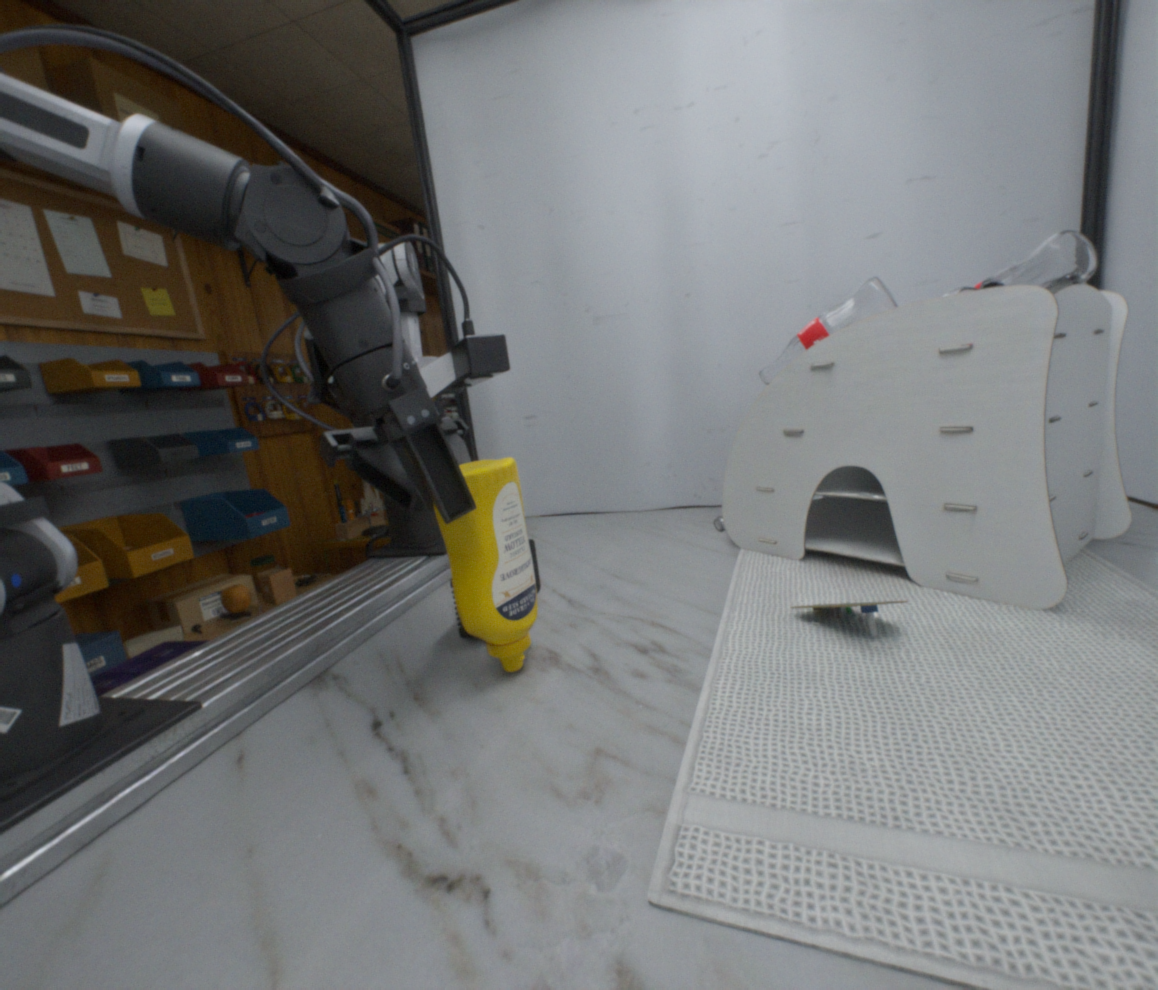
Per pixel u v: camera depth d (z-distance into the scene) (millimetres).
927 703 358
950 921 219
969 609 481
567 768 340
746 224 896
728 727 358
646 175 919
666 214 925
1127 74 712
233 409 1774
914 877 239
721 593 591
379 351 363
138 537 1392
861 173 841
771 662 432
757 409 659
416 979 224
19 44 268
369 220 346
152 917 268
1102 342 551
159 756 372
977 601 495
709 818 285
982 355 458
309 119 1975
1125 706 332
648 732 366
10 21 1264
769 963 214
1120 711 329
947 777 294
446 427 539
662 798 306
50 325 1289
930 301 481
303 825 318
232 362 1763
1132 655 384
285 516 1647
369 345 359
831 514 773
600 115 908
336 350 357
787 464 640
